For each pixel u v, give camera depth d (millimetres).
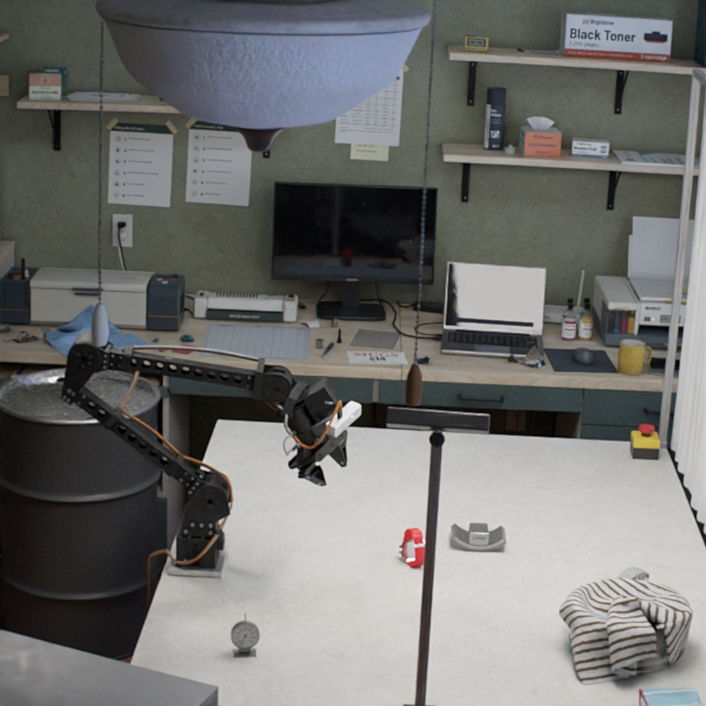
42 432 4380
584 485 4005
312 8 1171
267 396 3311
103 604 4548
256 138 1258
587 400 4945
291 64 1144
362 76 1180
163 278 5242
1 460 4523
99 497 4442
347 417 3263
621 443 4308
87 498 4430
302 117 1203
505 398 4946
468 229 5579
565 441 4304
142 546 4600
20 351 4917
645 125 5466
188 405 5567
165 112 5234
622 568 3537
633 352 4940
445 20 5369
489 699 2954
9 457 4471
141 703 2228
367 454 4147
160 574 5194
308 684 2980
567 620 3116
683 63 5276
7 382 4640
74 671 2304
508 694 2975
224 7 1158
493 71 5418
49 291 5142
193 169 5525
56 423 4357
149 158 5515
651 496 3952
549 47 5392
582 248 5594
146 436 3370
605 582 3226
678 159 5374
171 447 3397
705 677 3061
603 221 5565
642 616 3065
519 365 5011
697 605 3368
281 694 2939
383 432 4309
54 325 5197
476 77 5425
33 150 5509
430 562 2782
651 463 4172
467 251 5601
